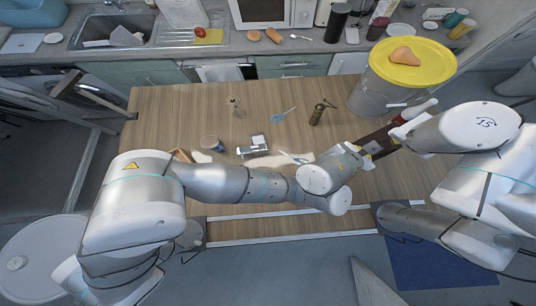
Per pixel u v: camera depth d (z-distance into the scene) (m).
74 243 0.851
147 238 0.216
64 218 0.891
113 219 0.190
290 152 0.948
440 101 1.989
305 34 1.101
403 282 1.393
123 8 1.152
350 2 1.112
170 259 1.448
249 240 0.783
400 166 0.923
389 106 0.820
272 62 1.185
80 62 1.100
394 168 0.919
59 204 1.595
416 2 1.155
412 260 1.446
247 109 1.041
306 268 1.428
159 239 0.229
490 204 0.265
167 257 0.587
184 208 0.256
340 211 0.436
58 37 1.081
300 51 1.082
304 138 0.977
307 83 1.108
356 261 1.350
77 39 1.082
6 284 0.793
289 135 0.983
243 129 0.995
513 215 0.253
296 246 1.483
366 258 1.454
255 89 1.091
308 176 0.413
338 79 1.119
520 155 0.265
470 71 2.141
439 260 1.446
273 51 1.071
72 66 1.141
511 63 2.042
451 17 1.068
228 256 1.456
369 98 0.793
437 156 0.942
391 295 0.914
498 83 2.079
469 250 0.415
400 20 1.147
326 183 0.387
